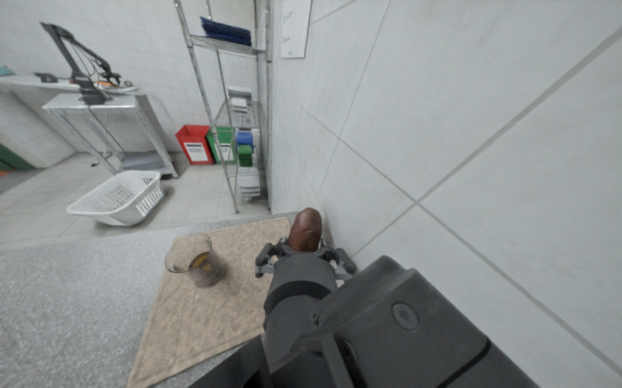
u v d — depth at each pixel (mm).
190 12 1344
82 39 1298
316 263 137
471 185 90
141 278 279
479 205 88
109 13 1241
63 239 1086
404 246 136
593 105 56
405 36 119
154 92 1671
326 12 225
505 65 74
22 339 207
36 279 257
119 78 1523
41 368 191
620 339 55
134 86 1553
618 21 51
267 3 573
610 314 57
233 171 2032
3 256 275
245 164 1219
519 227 75
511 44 72
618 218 54
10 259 273
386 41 135
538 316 72
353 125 189
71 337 214
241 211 1516
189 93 1758
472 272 93
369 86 159
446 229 104
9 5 1109
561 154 63
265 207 1604
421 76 111
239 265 316
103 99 1178
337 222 250
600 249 57
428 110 108
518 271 76
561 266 65
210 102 1878
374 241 172
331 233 275
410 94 119
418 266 125
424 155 113
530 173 70
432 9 101
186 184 1709
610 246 56
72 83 1283
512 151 75
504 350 83
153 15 1304
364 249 190
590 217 59
